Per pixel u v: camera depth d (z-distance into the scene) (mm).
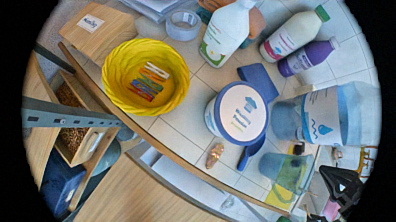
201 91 306
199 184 892
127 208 189
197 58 315
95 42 174
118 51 195
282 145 365
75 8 173
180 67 228
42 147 88
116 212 179
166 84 278
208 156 291
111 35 191
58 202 167
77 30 159
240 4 139
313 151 433
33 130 82
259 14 284
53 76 249
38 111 66
